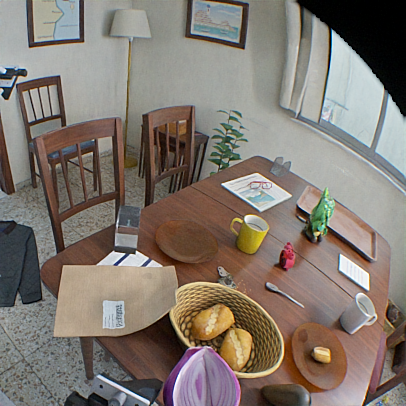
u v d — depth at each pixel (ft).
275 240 2.792
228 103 5.822
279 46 3.785
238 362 1.770
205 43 5.097
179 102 6.903
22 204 7.418
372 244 2.862
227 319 1.980
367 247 2.831
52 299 5.384
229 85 5.469
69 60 6.046
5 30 4.444
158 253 2.611
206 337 1.944
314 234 2.664
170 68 6.359
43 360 4.583
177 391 0.740
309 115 4.096
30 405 4.087
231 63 5.011
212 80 5.719
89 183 8.084
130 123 8.792
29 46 5.074
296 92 3.964
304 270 2.511
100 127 3.369
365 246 2.840
